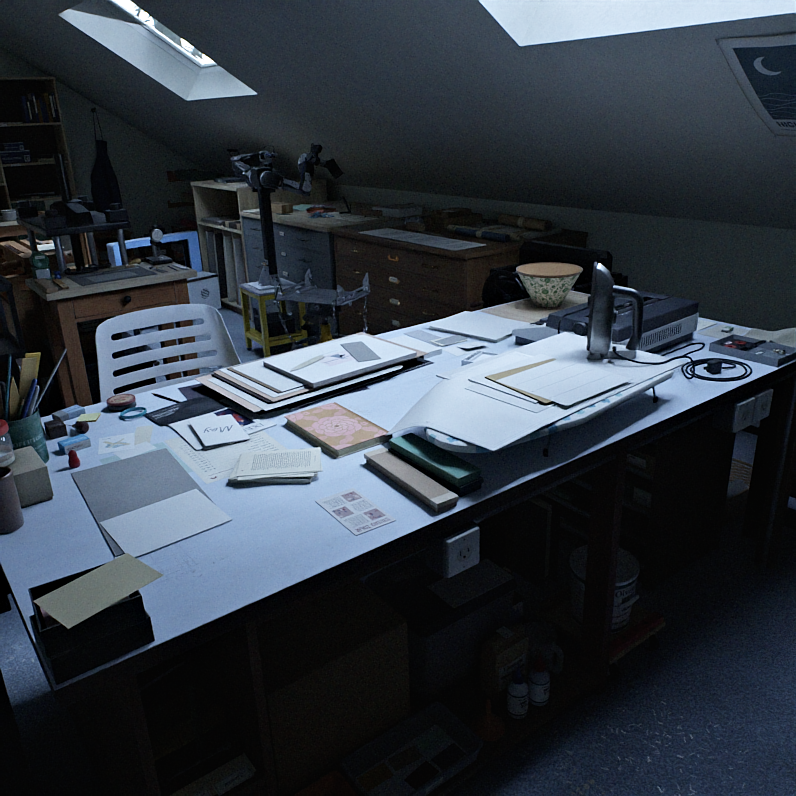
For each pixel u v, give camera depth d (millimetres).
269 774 1332
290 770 1649
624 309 2260
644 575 2453
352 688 1700
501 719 1869
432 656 1880
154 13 4081
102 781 1753
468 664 1994
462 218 4433
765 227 3295
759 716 1943
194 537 1348
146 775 1166
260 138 5673
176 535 1349
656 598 2420
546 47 2666
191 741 1406
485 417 1583
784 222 3170
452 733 1835
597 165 3448
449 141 3985
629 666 2132
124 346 2650
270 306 5473
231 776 1325
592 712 1975
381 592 1959
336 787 1688
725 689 2036
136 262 3587
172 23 4108
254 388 1973
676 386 1979
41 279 3250
